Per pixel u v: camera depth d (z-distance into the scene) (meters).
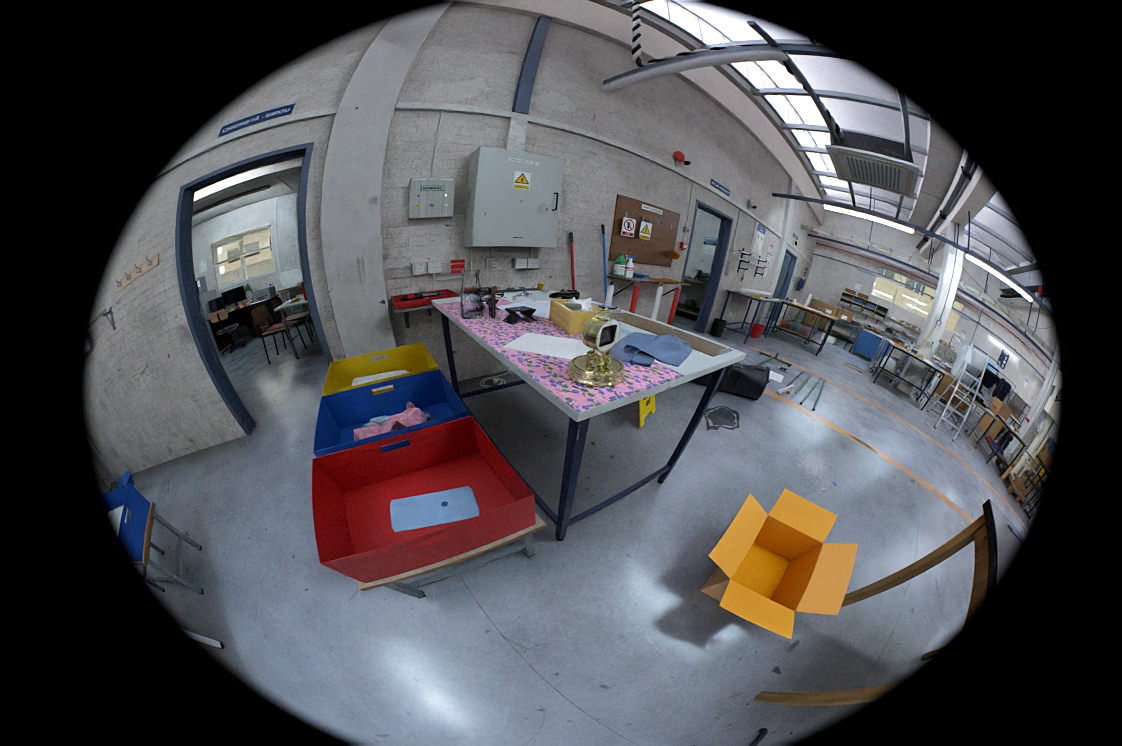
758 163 2.356
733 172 2.253
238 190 1.010
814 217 4.627
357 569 0.375
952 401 2.389
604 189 1.717
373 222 1.030
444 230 1.358
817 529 0.731
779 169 2.685
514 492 0.713
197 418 0.790
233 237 1.844
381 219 1.097
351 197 0.859
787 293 5.679
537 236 1.549
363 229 1.022
